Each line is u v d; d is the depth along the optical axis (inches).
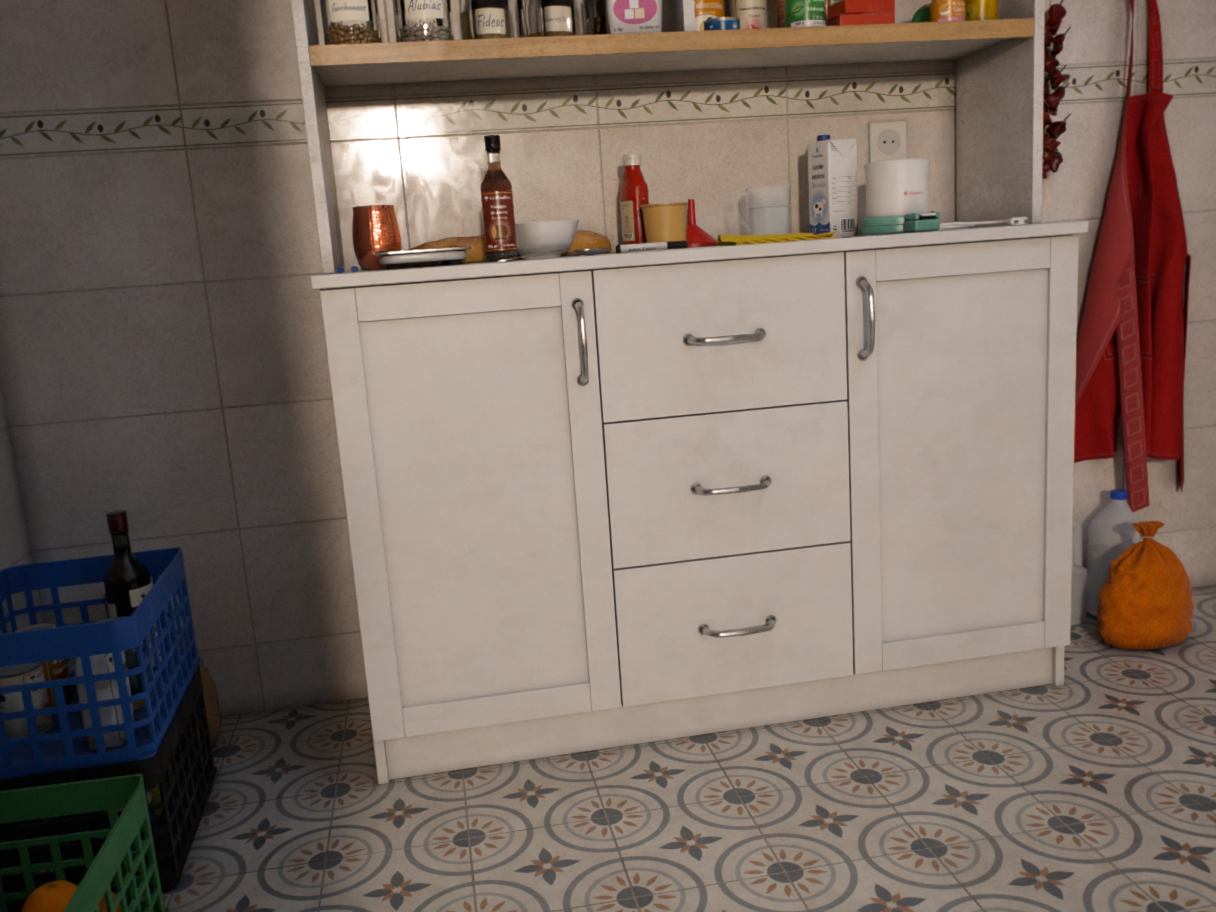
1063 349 75.94
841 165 80.65
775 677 76.79
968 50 83.17
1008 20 75.56
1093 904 55.75
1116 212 89.99
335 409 67.89
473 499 70.85
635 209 79.31
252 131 79.31
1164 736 72.97
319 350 83.07
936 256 73.00
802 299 71.90
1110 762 70.02
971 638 79.00
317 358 83.16
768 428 73.19
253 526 84.70
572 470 71.66
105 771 60.66
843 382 73.51
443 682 72.84
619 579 73.34
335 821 69.42
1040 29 76.09
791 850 62.55
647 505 72.70
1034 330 75.62
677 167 85.26
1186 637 89.53
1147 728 74.27
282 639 86.79
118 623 59.38
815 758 73.31
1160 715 76.05
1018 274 74.62
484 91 81.68
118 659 59.65
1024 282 74.81
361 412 68.21
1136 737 73.11
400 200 82.05
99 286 79.46
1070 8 88.45
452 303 67.94
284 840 67.53
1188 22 90.46
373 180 81.43
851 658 77.57
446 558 71.27
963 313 74.44
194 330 81.20
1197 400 97.35
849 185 81.22
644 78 83.52
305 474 84.64
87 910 48.84
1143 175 90.28
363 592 70.40
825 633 76.83
